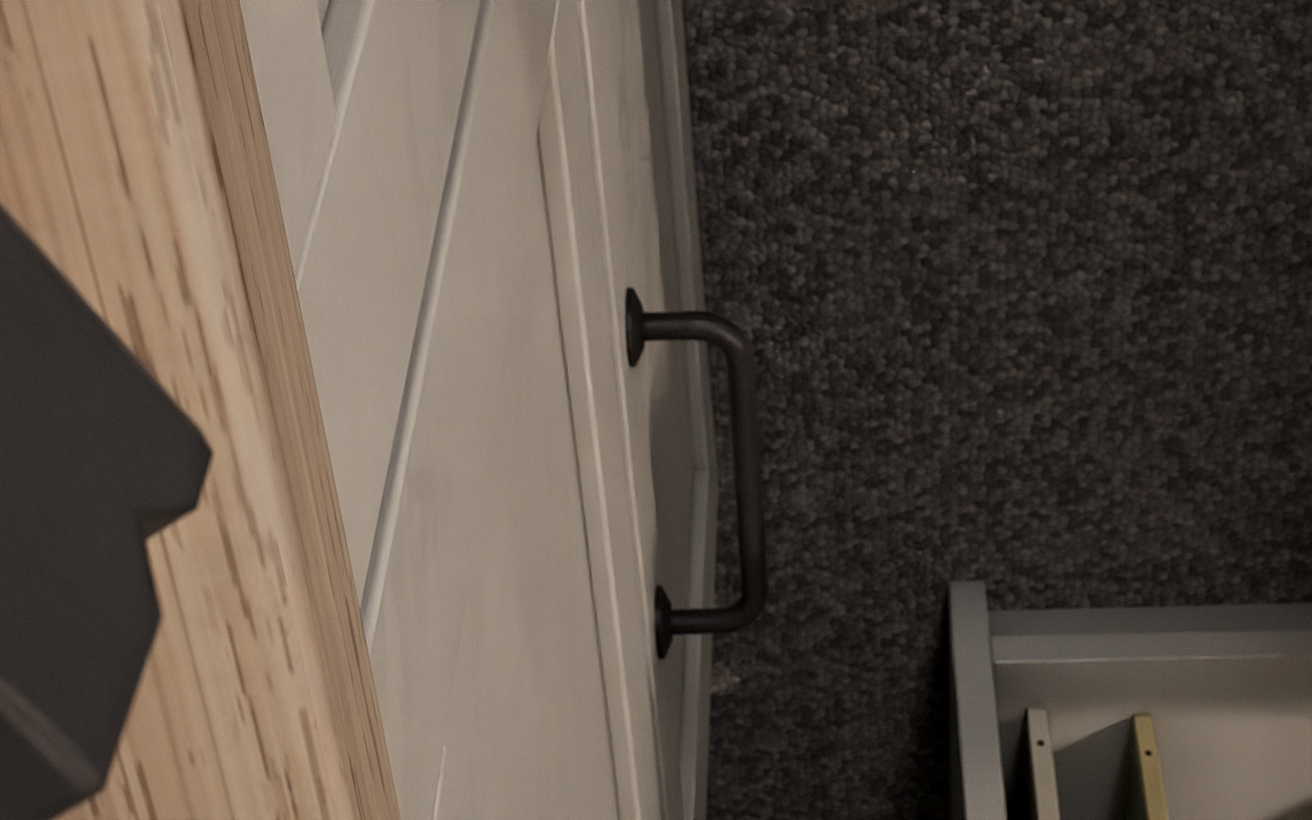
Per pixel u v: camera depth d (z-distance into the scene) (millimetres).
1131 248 1110
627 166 775
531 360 532
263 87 270
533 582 524
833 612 1250
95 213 224
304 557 255
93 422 62
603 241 646
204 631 255
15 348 60
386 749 296
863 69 1060
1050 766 1172
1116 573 1226
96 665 56
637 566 714
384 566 331
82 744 55
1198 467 1184
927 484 1197
